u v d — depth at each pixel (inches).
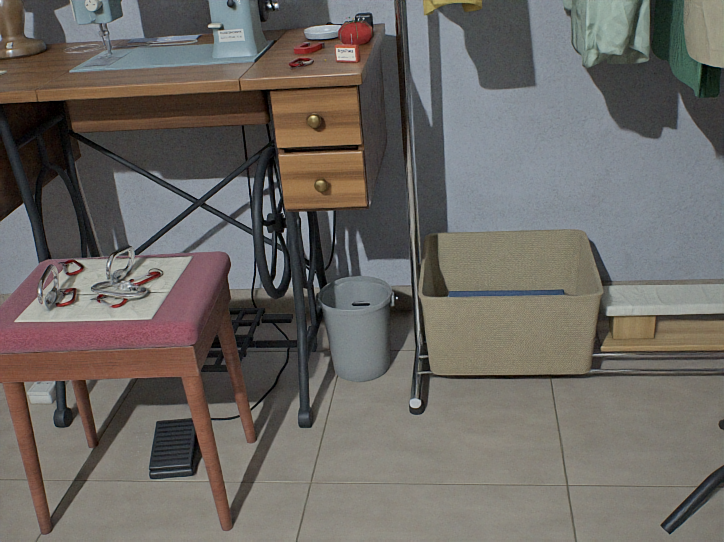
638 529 58.66
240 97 64.22
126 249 60.29
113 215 88.28
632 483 62.84
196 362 55.64
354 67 58.99
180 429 69.75
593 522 59.60
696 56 46.71
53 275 59.30
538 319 69.50
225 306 63.74
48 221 89.42
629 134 78.73
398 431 70.73
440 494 63.42
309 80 58.09
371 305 80.05
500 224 84.04
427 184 83.03
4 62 71.05
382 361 77.61
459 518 61.00
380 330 75.84
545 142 79.92
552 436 68.53
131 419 75.35
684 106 77.06
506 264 81.34
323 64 60.64
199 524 62.58
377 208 84.71
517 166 81.24
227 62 63.79
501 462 66.16
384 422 72.00
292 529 61.34
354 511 62.51
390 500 63.27
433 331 71.16
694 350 73.71
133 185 86.52
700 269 83.83
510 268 81.45
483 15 75.48
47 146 74.55
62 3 79.11
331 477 66.16
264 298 90.27
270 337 86.43
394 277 87.89
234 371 67.30
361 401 75.03
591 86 77.18
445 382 76.66
